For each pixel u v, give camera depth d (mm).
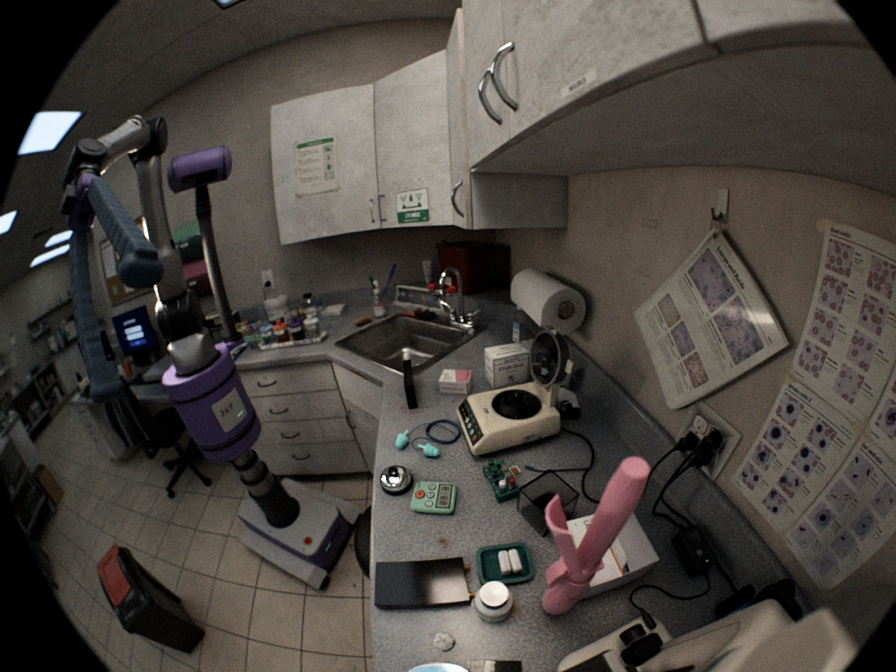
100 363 147
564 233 889
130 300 1214
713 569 302
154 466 1302
